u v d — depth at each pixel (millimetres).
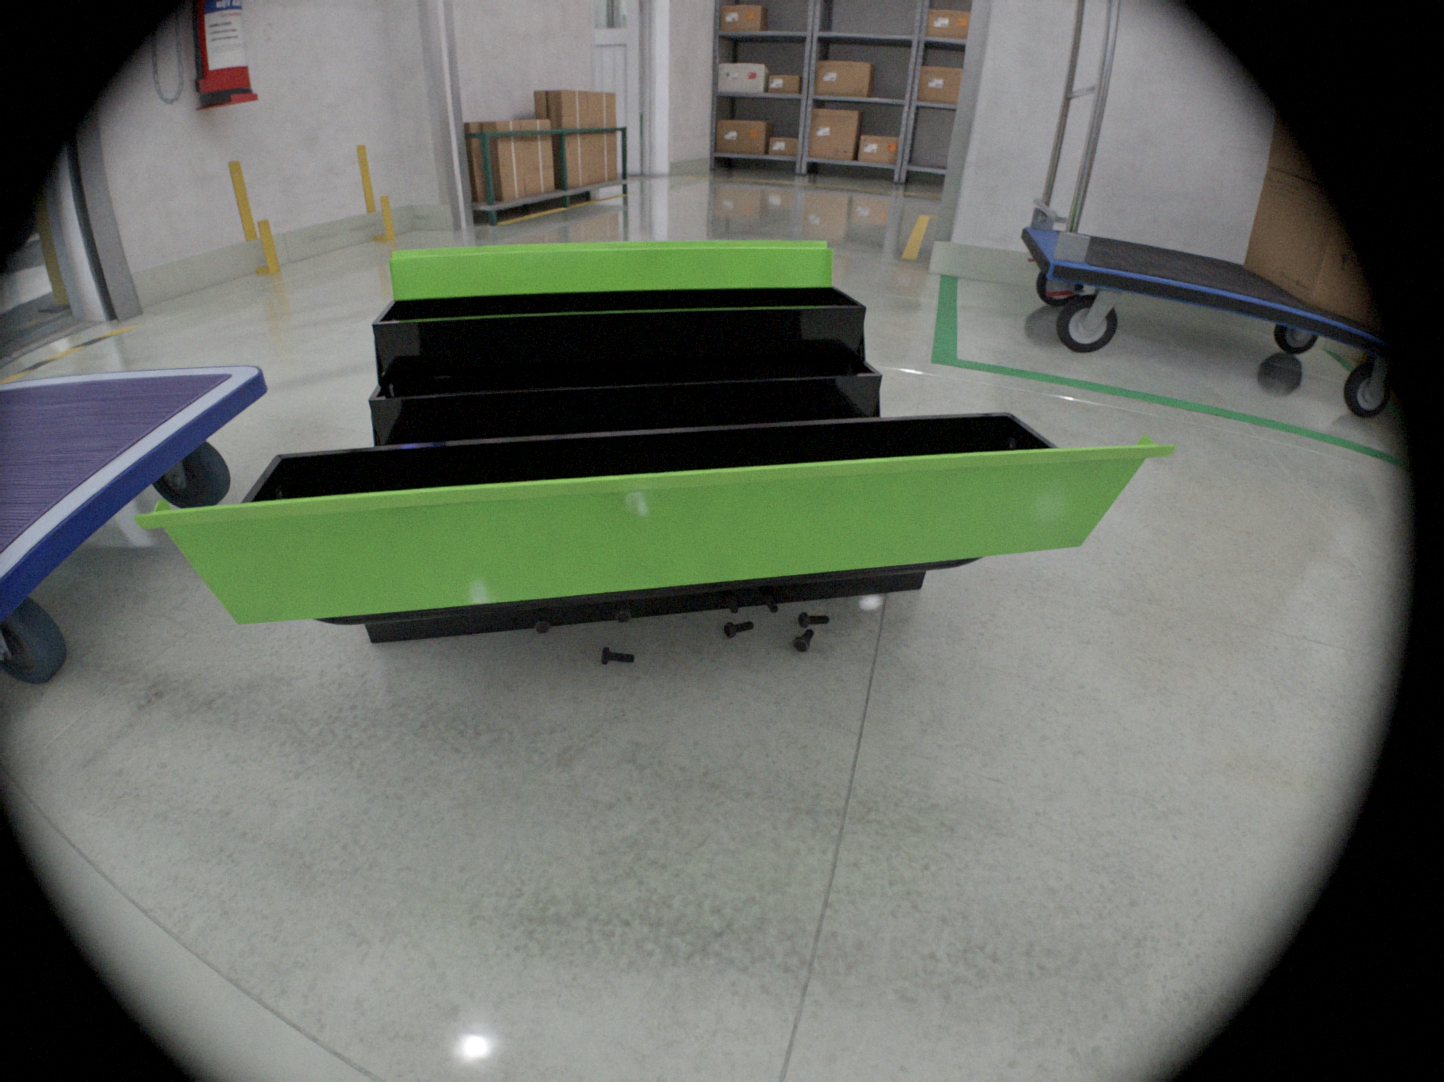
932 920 368
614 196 3452
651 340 679
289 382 1080
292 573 315
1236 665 545
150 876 364
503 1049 306
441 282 723
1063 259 1211
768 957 351
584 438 432
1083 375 1196
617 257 747
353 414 965
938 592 632
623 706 505
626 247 755
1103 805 430
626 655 539
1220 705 505
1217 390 1178
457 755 462
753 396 665
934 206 3601
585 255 740
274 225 1911
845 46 4975
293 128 1868
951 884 387
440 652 550
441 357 650
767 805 435
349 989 325
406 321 626
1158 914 361
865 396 687
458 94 2254
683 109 4618
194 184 1624
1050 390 1116
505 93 2774
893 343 1307
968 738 483
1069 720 497
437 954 346
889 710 506
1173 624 594
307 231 2026
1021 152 1668
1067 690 524
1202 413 1067
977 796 440
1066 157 1631
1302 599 626
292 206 1953
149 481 535
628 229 2467
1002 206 1761
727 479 298
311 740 467
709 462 459
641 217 2758
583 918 368
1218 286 1130
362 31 1983
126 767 431
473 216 2795
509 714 496
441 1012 320
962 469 338
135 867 367
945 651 563
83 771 423
